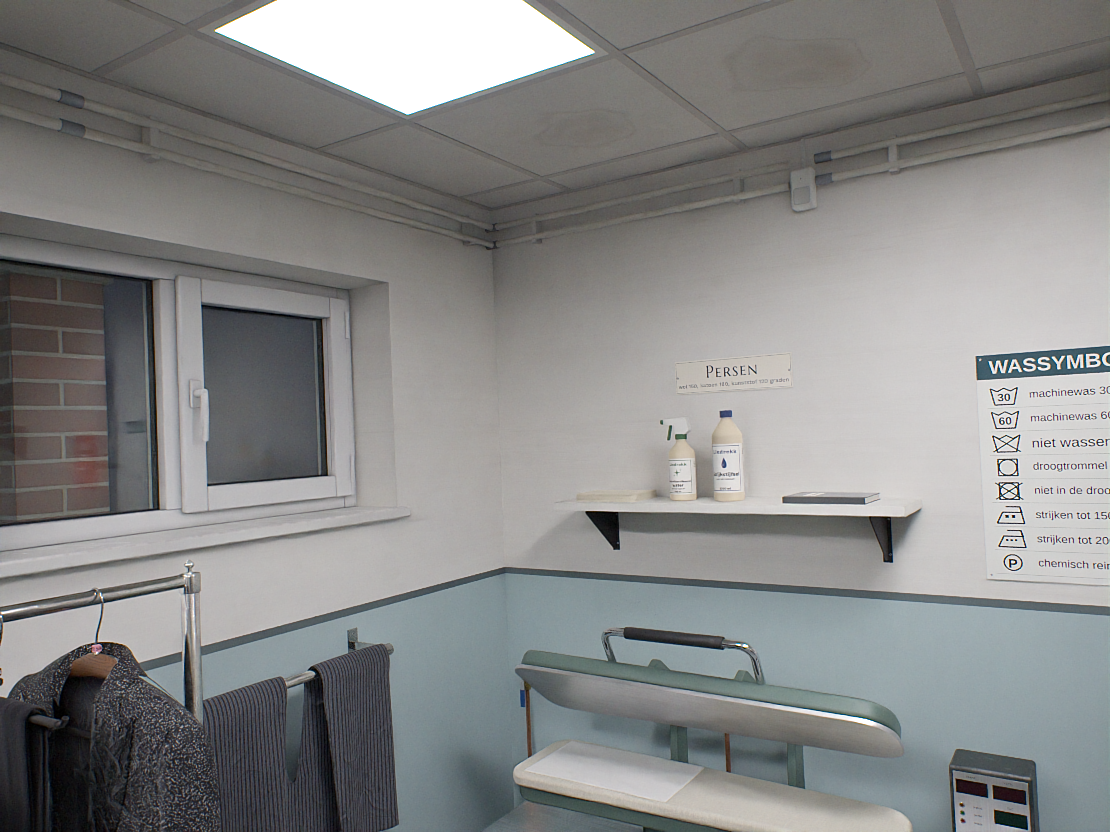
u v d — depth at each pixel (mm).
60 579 1680
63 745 1509
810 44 1763
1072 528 1992
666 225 2570
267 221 2141
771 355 2388
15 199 1644
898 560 2208
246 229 2087
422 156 2353
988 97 2089
